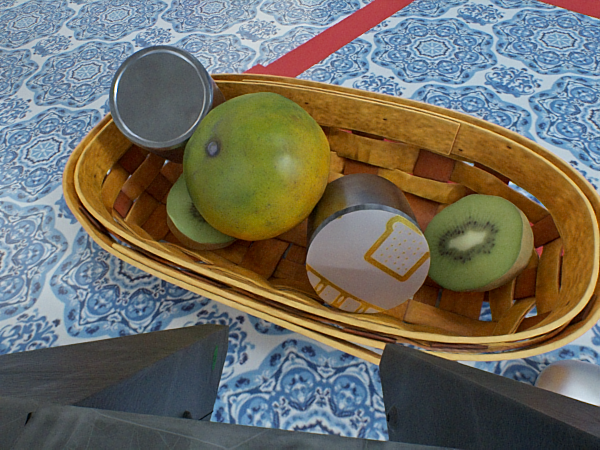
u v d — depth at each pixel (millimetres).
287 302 183
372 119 264
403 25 425
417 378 95
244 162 193
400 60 390
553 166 216
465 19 422
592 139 310
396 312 237
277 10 466
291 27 442
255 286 195
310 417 212
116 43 452
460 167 259
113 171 278
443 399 79
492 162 242
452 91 356
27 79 424
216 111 211
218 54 422
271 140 193
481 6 435
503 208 212
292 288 239
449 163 260
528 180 230
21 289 273
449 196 266
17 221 309
